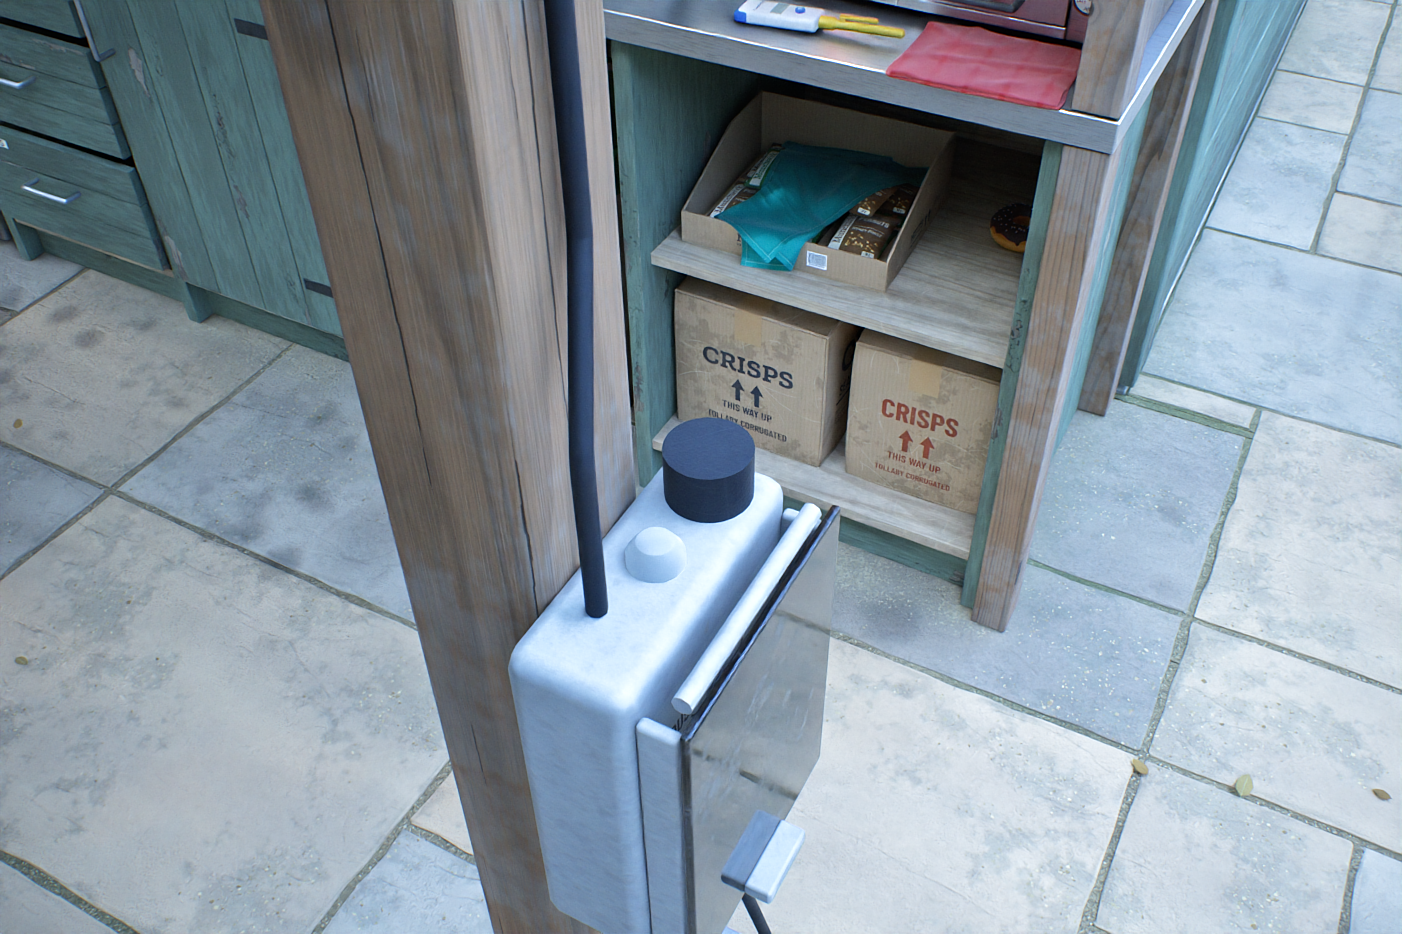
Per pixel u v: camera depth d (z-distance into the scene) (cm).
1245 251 287.3
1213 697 196.9
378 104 33.4
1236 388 251.9
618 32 170.4
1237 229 293.9
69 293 279.2
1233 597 211.8
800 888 174.1
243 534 224.6
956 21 165.6
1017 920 170.4
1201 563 217.6
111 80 230.8
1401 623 207.4
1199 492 230.1
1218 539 222.3
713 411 221.6
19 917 172.1
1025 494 186.2
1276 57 344.8
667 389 222.6
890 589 213.8
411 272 36.9
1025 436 179.7
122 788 186.7
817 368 203.6
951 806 183.2
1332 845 178.2
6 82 239.7
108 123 239.1
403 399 41.0
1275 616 208.7
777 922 170.5
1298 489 230.7
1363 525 223.8
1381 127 328.7
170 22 213.6
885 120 207.3
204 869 177.0
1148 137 207.8
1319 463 235.6
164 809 184.0
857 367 200.9
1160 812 182.3
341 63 33.1
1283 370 256.1
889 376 198.9
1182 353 260.2
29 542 223.6
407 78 32.3
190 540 223.6
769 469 217.7
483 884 63.2
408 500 44.6
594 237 39.7
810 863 176.8
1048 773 187.1
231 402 251.4
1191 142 213.5
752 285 194.2
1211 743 190.7
